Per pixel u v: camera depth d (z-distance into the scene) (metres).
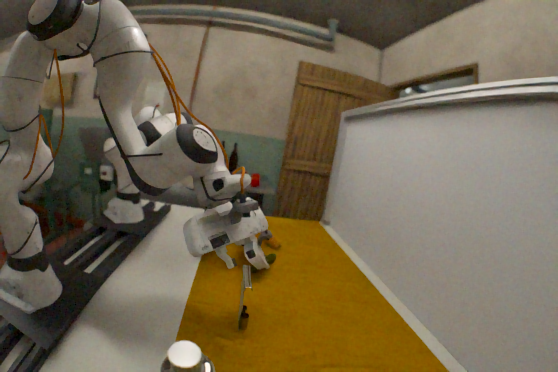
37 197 1.108
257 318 0.510
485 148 0.406
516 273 0.254
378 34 1.648
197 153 0.347
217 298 0.561
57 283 0.302
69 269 0.391
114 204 0.782
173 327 0.406
